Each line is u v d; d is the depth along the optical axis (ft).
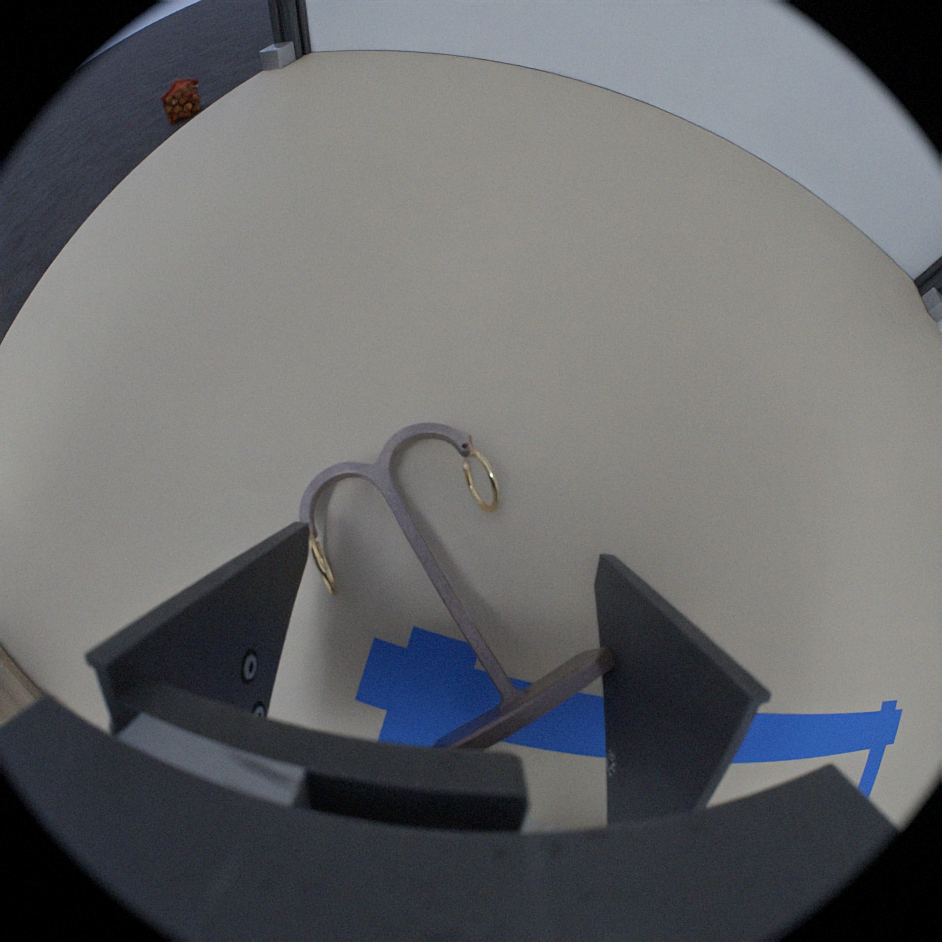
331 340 0.522
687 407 0.543
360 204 0.611
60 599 0.372
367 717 0.392
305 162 0.649
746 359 0.587
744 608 0.463
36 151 5.009
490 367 0.529
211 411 0.478
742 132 0.851
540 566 0.460
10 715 0.261
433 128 0.713
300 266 0.559
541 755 0.393
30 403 0.448
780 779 0.384
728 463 0.523
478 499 0.465
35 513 0.399
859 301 0.727
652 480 0.504
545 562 0.462
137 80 6.104
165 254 0.556
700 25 0.564
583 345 0.555
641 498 0.495
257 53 5.945
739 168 0.839
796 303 0.662
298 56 0.870
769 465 0.531
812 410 0.577
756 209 0.765
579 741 0.400
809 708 0.421
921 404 0.657
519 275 0.584
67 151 4.668
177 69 6.015
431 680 0.411
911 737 0.394
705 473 0.515
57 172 4.340
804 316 0.653
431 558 0.392
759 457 0.533
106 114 5.240
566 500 0.485
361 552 0.446
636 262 0.623
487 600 0.443
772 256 0.703
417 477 0.478
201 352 0.502
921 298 0.872
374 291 0.552
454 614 0.366
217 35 7.324
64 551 0.393
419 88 0.790
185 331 0.511
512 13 0.719
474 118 0.742
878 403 0.618
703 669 0.185
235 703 0.216
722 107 0.802
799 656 0.446
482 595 0.445
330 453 0.477
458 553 0.456
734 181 0.798
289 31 0.755
